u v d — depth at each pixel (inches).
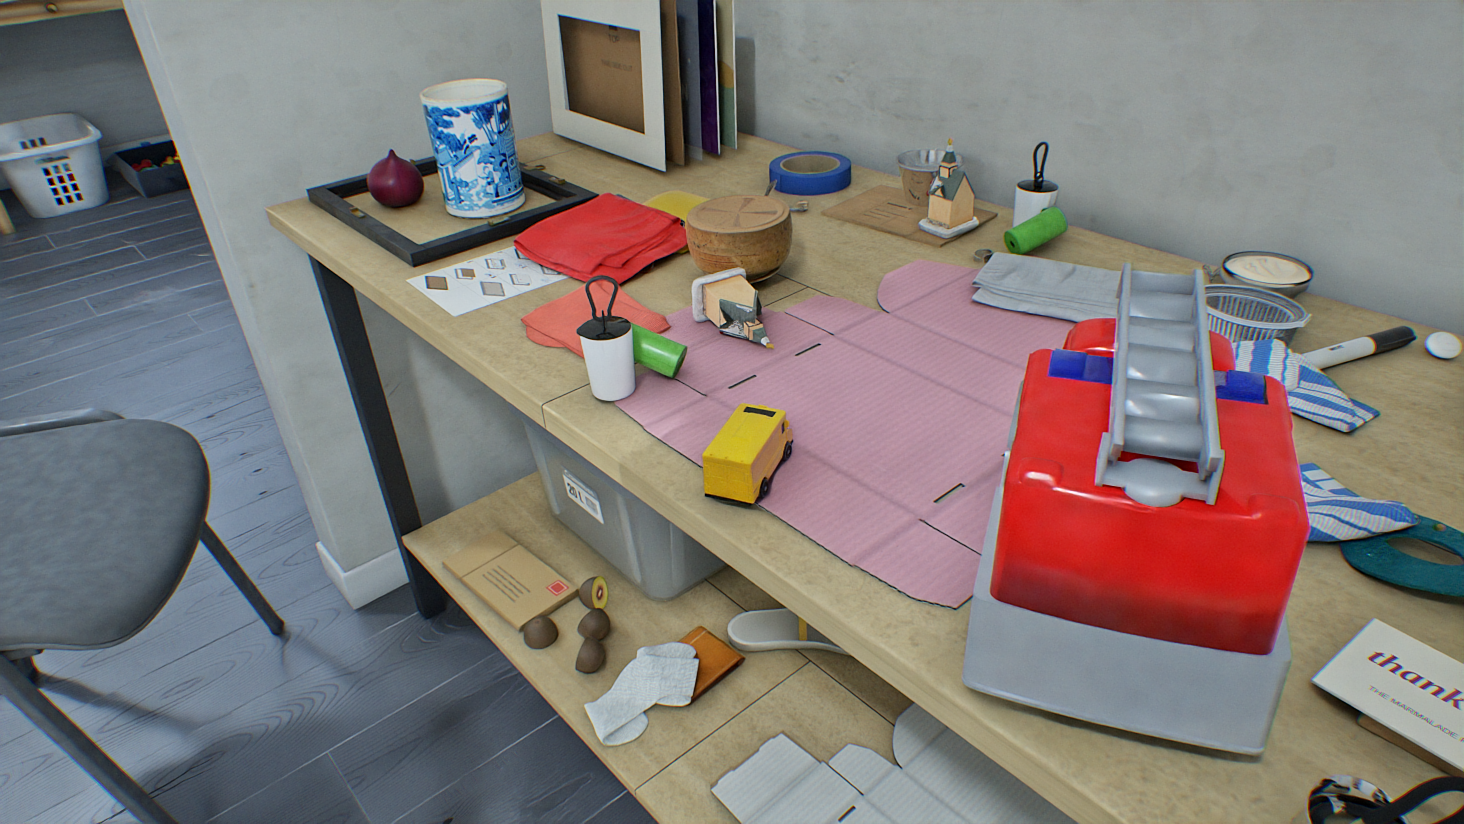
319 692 63.15
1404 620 23.13
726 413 32.32
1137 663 18.99
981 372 33.75
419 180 51.18
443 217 50.06
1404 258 35.82
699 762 47.71
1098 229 45.04
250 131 53.18
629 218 45.31
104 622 43.94
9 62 154.10
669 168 55.02
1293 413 30.83
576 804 55.04
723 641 54.54
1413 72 33.38
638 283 41.85
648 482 29.54
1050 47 43.32
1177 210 41.76
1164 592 18.18
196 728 61.12
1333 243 37.49
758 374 34.42
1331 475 28.03
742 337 36.62
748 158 55.85
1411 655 21.10
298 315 58.92
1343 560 24.99
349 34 54.64
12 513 50.34
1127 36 40.48
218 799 56.53
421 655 65.50
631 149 54.82
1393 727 19.56
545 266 43.53
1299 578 24.51
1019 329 36.29
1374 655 21.15
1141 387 19.33
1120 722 19.62
